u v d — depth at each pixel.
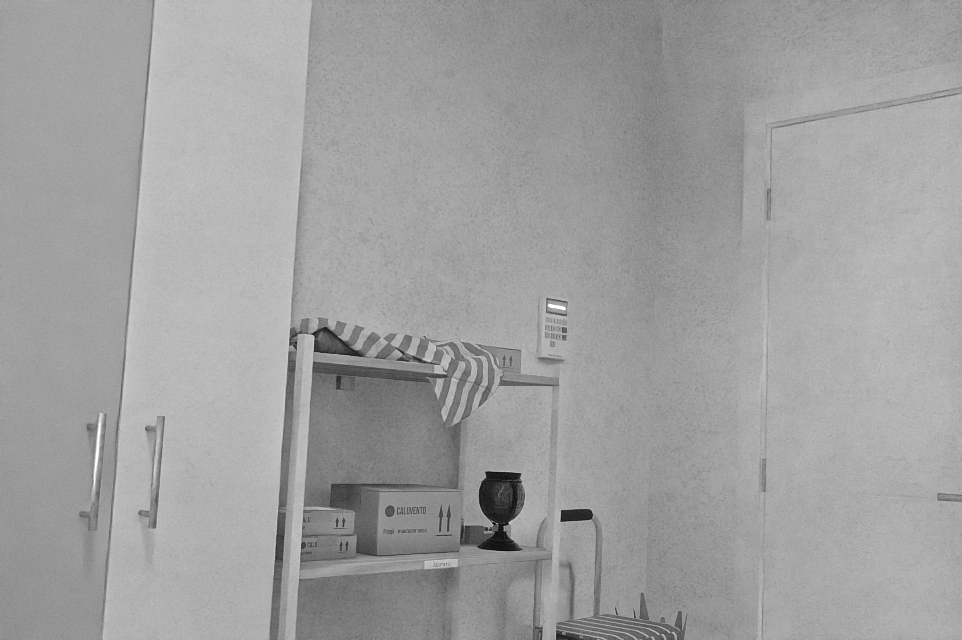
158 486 1.586
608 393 3.032
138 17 1.641
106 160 1.594
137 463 1.610
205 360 1.700
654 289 3.215
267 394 1.782
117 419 1.590
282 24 1.834
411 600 2.467
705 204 3.121
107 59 1.602
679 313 3.143
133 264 1.619
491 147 2.724
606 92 3.083
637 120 3.188
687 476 3.063
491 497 2.283
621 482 3.059
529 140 2.831
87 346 1.561
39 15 1.530
